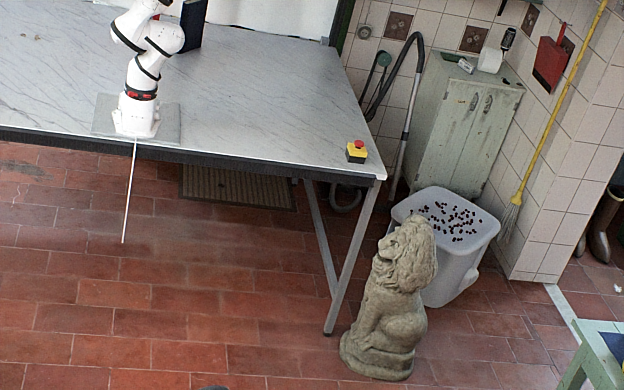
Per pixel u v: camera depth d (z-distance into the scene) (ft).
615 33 11.784
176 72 11.197
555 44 13.146
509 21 14.683
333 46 13.469
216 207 13.765
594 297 14.222
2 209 12.334
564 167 12.839
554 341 12.851
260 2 13.040
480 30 14.696
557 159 12.921
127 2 12.714
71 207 12.792
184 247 12.611
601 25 12.158
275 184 14.833
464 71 14.169
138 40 9.057
